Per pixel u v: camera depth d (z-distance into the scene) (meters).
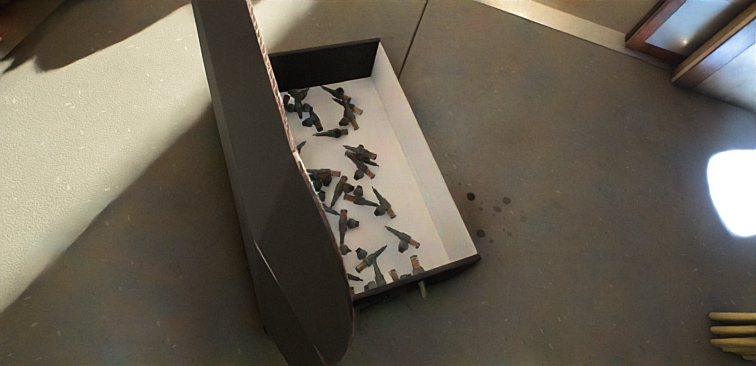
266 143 0.134
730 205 0.621
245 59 0.145
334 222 0.510
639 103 0.691
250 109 0.147
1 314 0.413
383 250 0.495
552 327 0.493
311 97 0.591
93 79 0.552
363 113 0.593
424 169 0.518
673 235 0.580
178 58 0.589
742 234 0.599
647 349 0.498
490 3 0.749
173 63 0.583
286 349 0.293
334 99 0.588
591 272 0.534
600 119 0.661
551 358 0.476
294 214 0.124
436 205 0.509
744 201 0.629
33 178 0.479
